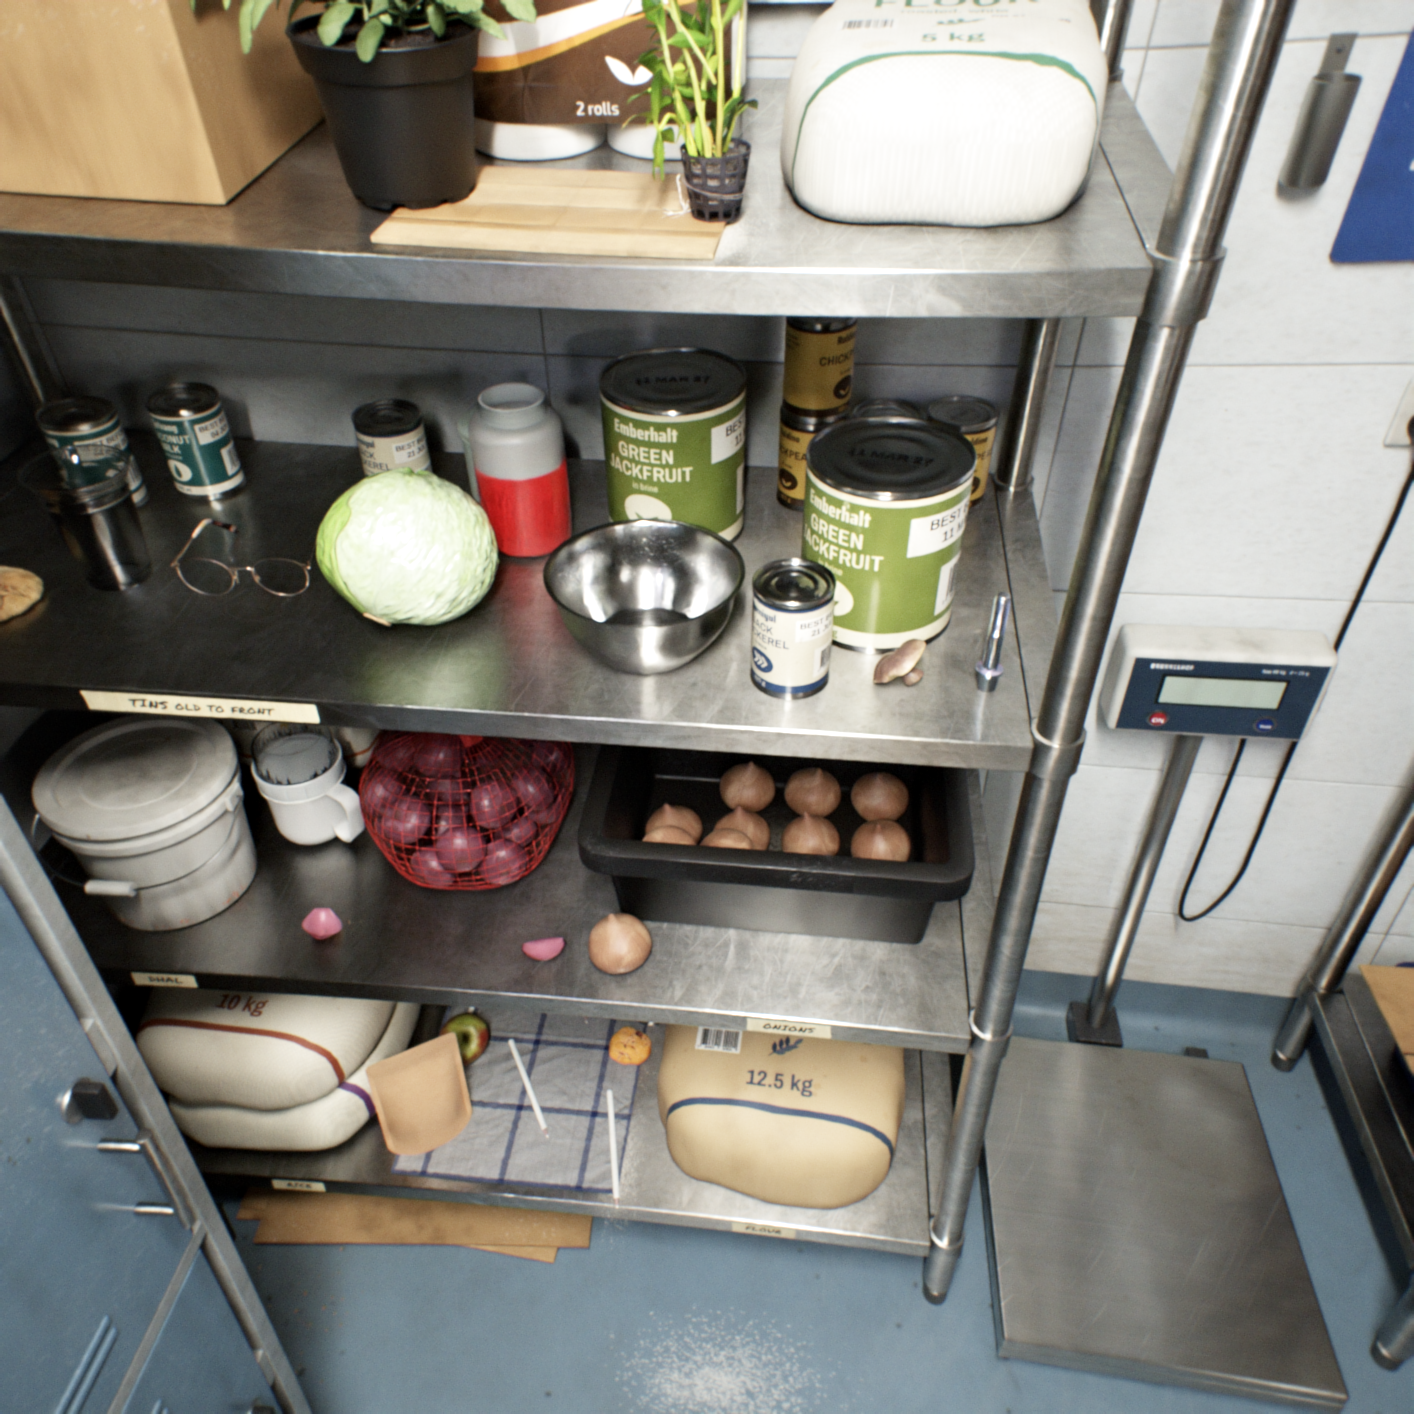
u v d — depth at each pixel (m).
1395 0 1.119
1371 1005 1.818
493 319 1.391
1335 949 1.786
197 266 0.850
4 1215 0.860
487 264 0.821
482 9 0.926
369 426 1.302
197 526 1.346
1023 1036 2.029
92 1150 0.952
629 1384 1.633
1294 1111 1.928
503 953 1.406
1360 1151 1.880
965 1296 1.711
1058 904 1.905
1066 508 1.457
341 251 0.831
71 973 0.905
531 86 0.951
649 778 1.609
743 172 0.838
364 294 0.846
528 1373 1.647
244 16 0.847
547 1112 1.743
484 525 1.163
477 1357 1.664
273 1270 1.763
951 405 1.315
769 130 1.044
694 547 1.178
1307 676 1.443
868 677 1.113
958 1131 1.434
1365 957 1.891
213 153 0.881
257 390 1.490
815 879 1.291
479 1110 1.749
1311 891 1.817
